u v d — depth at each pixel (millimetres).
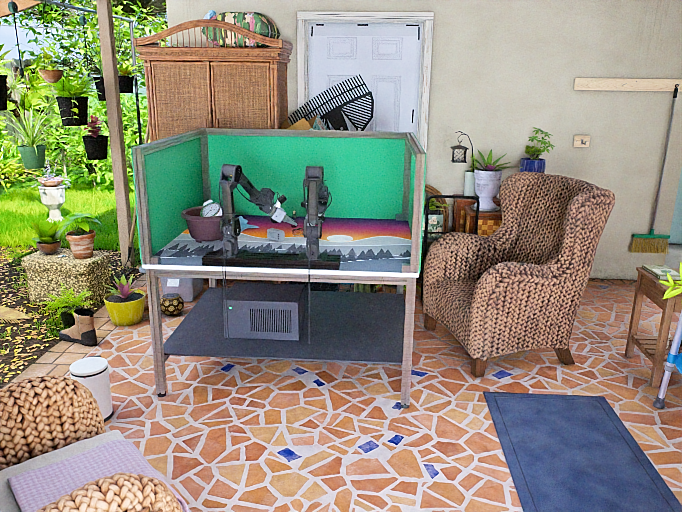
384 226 3682
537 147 4646
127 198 5072
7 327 3926
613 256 4993
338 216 3897
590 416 2966
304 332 3346
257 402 3064
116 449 1893
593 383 3301
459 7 4534
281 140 3779
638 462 2613
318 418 2928
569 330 3415
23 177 8681
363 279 2853
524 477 2505
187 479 2473
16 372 3337
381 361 3016
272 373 3365
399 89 4791
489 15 4534
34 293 4314
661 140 4698
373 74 4766
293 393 3156
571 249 3275
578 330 4002
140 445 2698
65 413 1946
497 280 3162
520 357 3600
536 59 4598
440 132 4811
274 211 3119
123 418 2906
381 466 2572
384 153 3760
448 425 2883
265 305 3195
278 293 3309
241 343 3197
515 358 3588
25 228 6170
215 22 4155
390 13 4563
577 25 4506
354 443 2731
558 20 4507
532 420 2925
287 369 3413
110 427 2830
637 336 3541
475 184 4493
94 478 1756
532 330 3325
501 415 2965
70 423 1969
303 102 4805
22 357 3514
